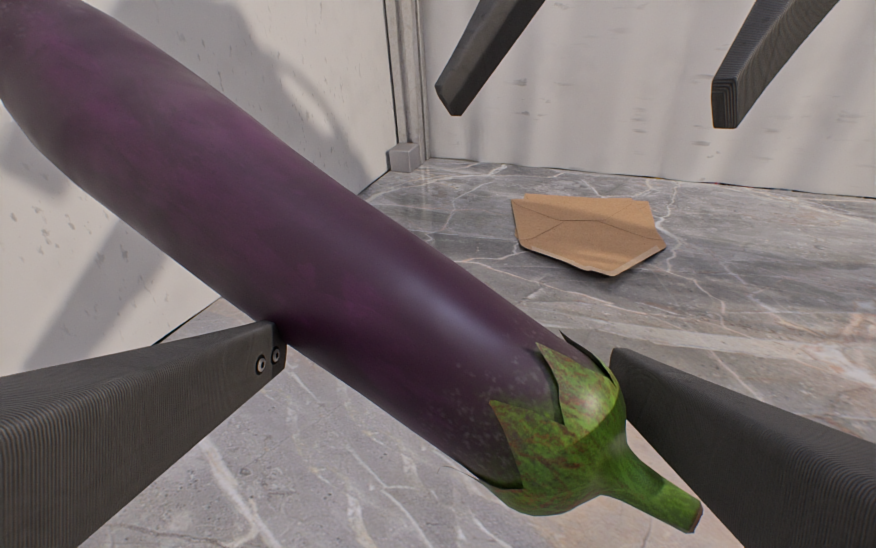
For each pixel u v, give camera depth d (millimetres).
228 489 267
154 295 375
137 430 51
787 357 335
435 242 508
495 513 247
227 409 73
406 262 85
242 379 77
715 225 510
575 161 668
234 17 399
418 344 77
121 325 354
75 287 317
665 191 595
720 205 552
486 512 248
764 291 403
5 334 282
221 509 257
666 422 71
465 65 127
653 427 75
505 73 639
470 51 127
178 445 60
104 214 326
